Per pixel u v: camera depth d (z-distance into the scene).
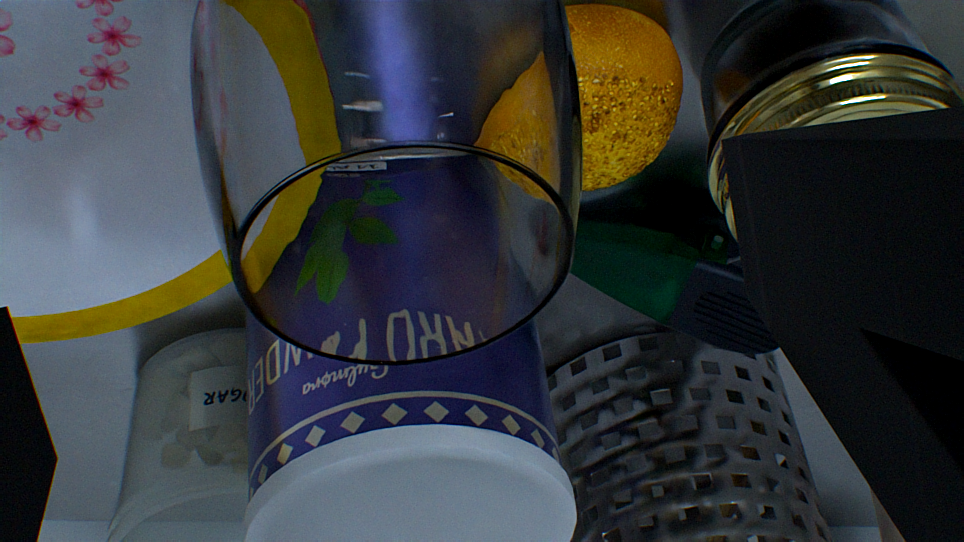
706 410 0.627
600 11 0.501
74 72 0.499
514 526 0.493
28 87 0.501
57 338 0.535
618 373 0.643
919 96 0.469
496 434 0.461
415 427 0.453
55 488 0.691
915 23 0.539
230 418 0.577
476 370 0.477
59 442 0.664
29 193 0.527
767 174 0.082
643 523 0.785
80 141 0.522
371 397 0.463
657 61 0.506
